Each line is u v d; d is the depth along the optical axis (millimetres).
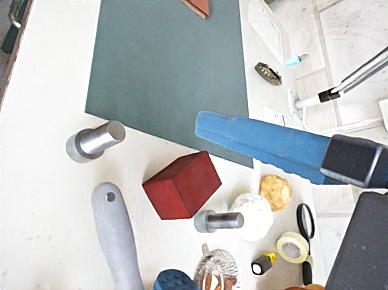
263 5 778
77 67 263
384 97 665
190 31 432
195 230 337
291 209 584
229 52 523
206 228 324
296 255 470
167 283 116
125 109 292
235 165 448
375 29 723
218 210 383
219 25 518
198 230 335
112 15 310
